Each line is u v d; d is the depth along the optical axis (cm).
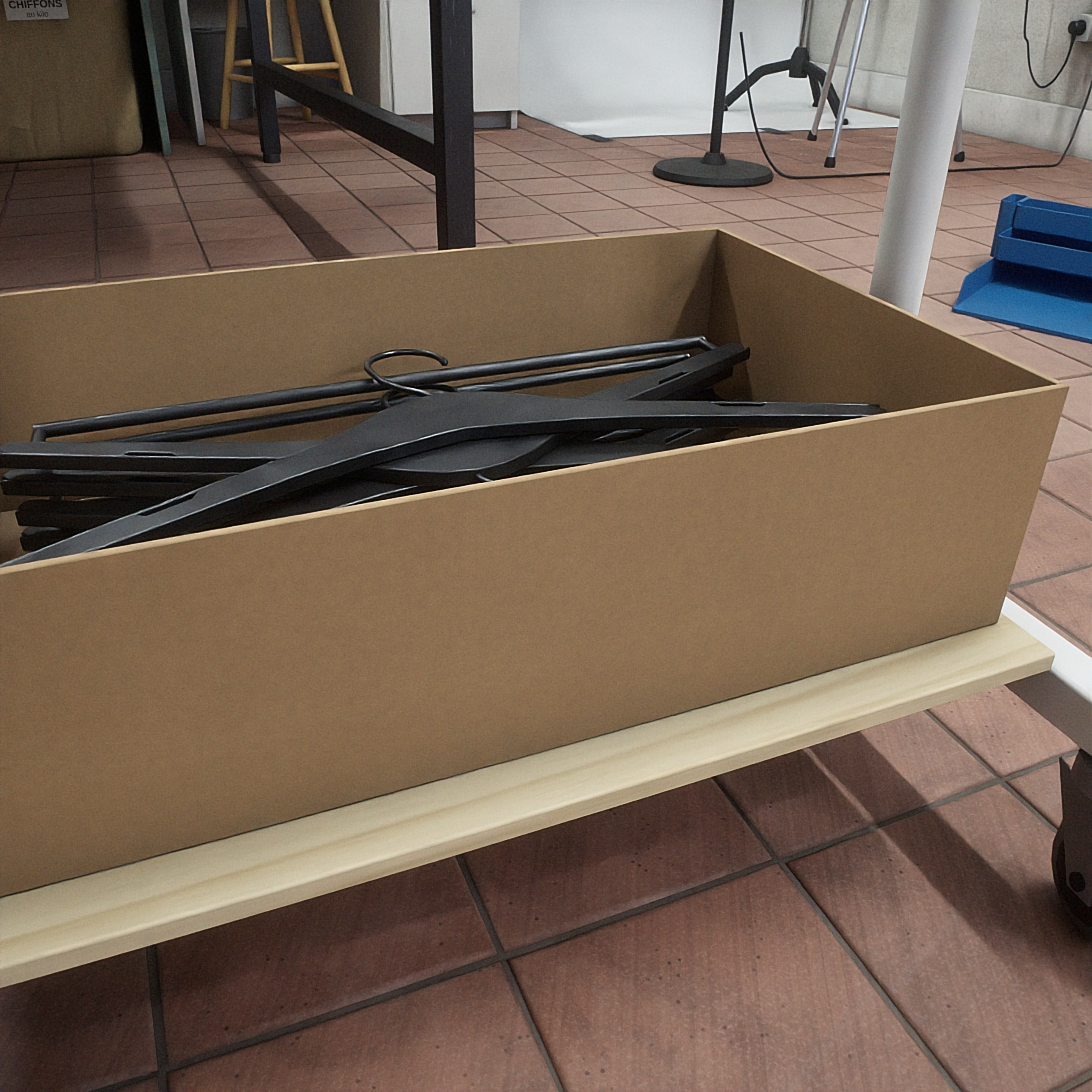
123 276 147.4
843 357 56.4
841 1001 46.8
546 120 290.0
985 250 171.2
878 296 55.1
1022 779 59.8
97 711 31.8
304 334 58.5
